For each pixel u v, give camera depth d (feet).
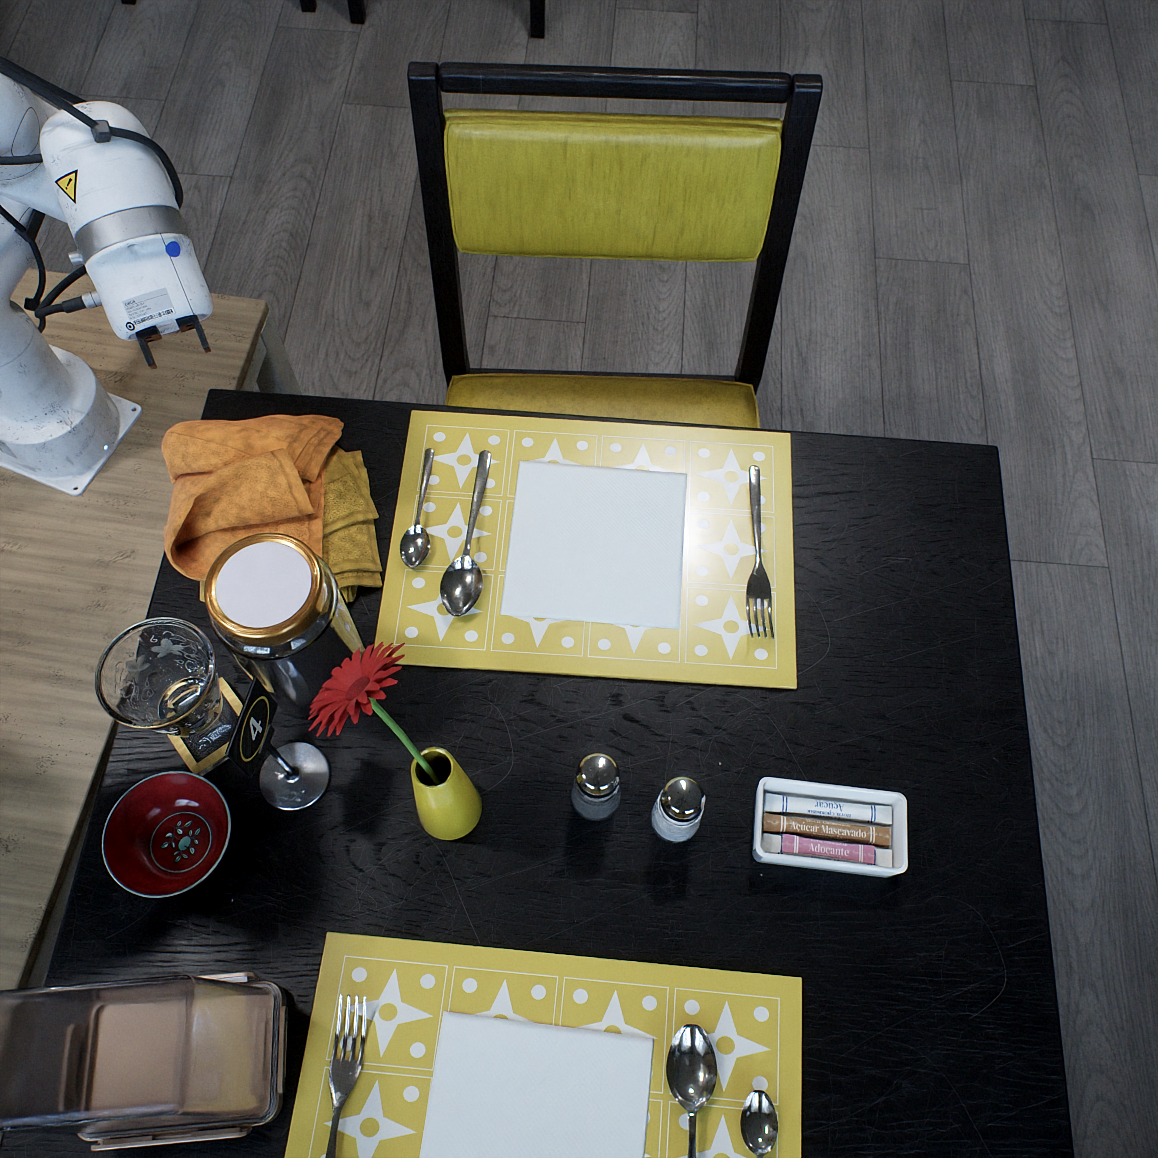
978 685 3.132
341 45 7.814
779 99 3.731
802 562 3.295
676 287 6.898
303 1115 2.599
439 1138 2.580
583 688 3.104
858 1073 2.678
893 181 7.336
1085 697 5.738
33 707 3.506
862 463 3.454
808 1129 2.622
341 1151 2.568
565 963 2.762
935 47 7.926
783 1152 2.585
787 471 3.416
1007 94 7.726
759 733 3.056
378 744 3.020
